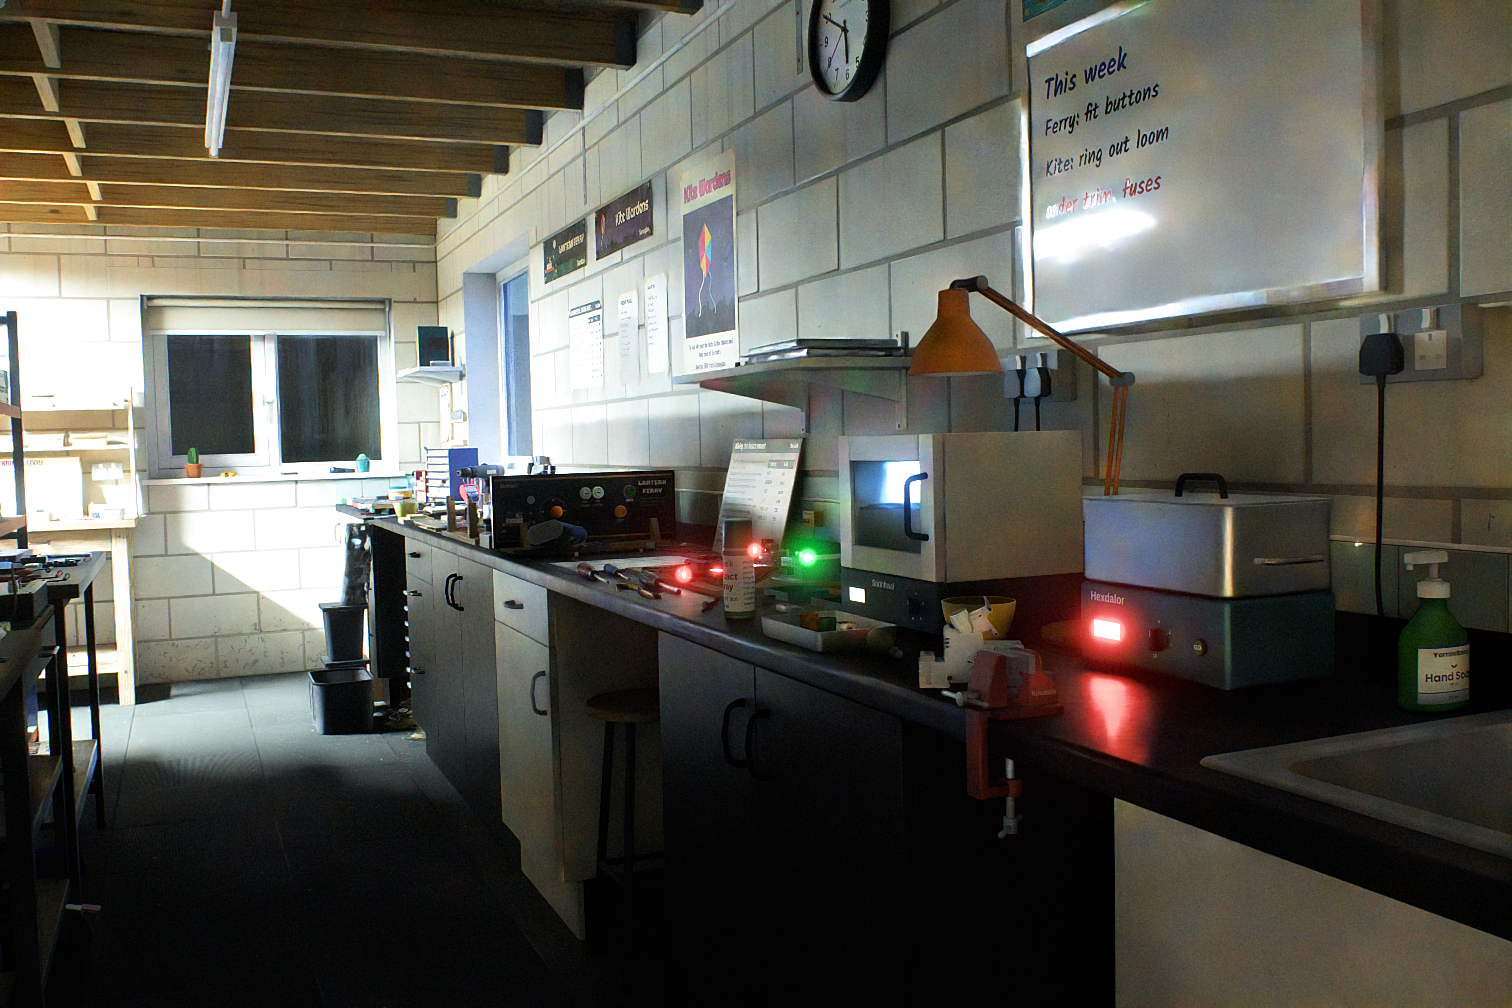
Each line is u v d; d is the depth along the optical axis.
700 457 3.831
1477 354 1.501
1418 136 1.579
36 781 2.897
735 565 2.216
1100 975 1.748
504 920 3.394
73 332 6.809
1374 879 0.945
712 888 2.237
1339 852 0.974
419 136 5.121
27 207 6.666
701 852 2.278
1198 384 1.946
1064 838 1.717
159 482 6.972
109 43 4.160
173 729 5.835
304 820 4.353
